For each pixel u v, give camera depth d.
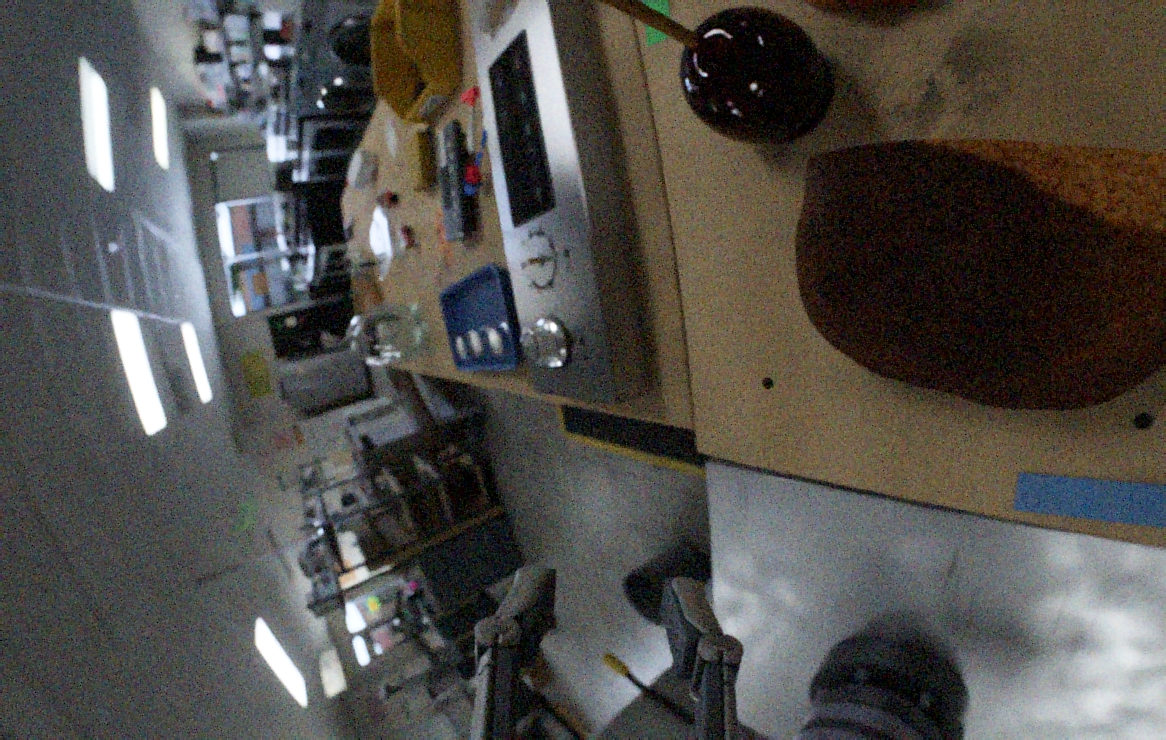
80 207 1.665
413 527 2.853
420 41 0.466
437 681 2.886
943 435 0.181
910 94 0.143
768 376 0.262
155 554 1.889
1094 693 0.183
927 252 0.114
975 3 0.102
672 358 0.376
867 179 0.123
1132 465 0.104
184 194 4.574
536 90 0.334
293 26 1.557
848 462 0.231
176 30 2.846
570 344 0.407
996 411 0.155
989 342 0.108
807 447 0.252
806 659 0.458
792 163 0.205
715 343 0.288
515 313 0.551
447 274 0.733
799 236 0.177
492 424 2.983
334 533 2.854
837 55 0.161
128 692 1.070
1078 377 0.091
